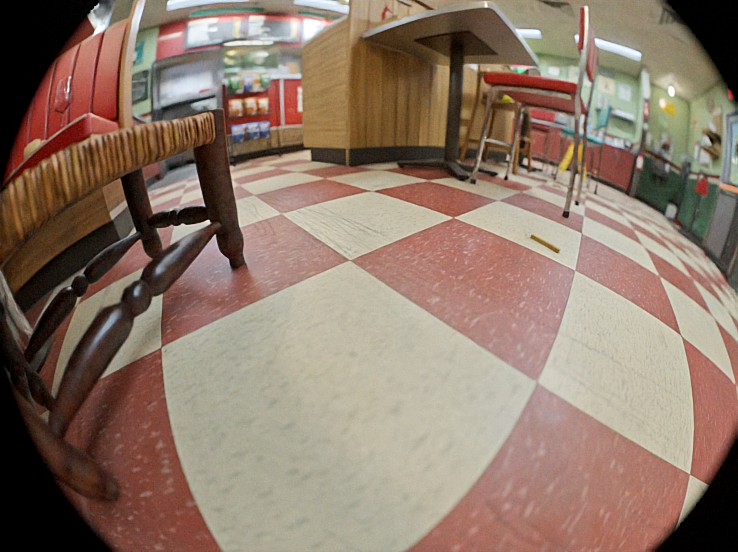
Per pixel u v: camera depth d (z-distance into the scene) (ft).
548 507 0.264
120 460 0.206
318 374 0.648
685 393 0.303
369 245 1.340
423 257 1.240
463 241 1.421
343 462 0.433
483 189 2.754
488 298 0.960
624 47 3.115
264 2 5.090
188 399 0.492
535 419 0.494
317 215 1.752
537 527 0.226
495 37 1.928
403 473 0.413
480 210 1.983
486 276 1.102
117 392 0.393
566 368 0.623
